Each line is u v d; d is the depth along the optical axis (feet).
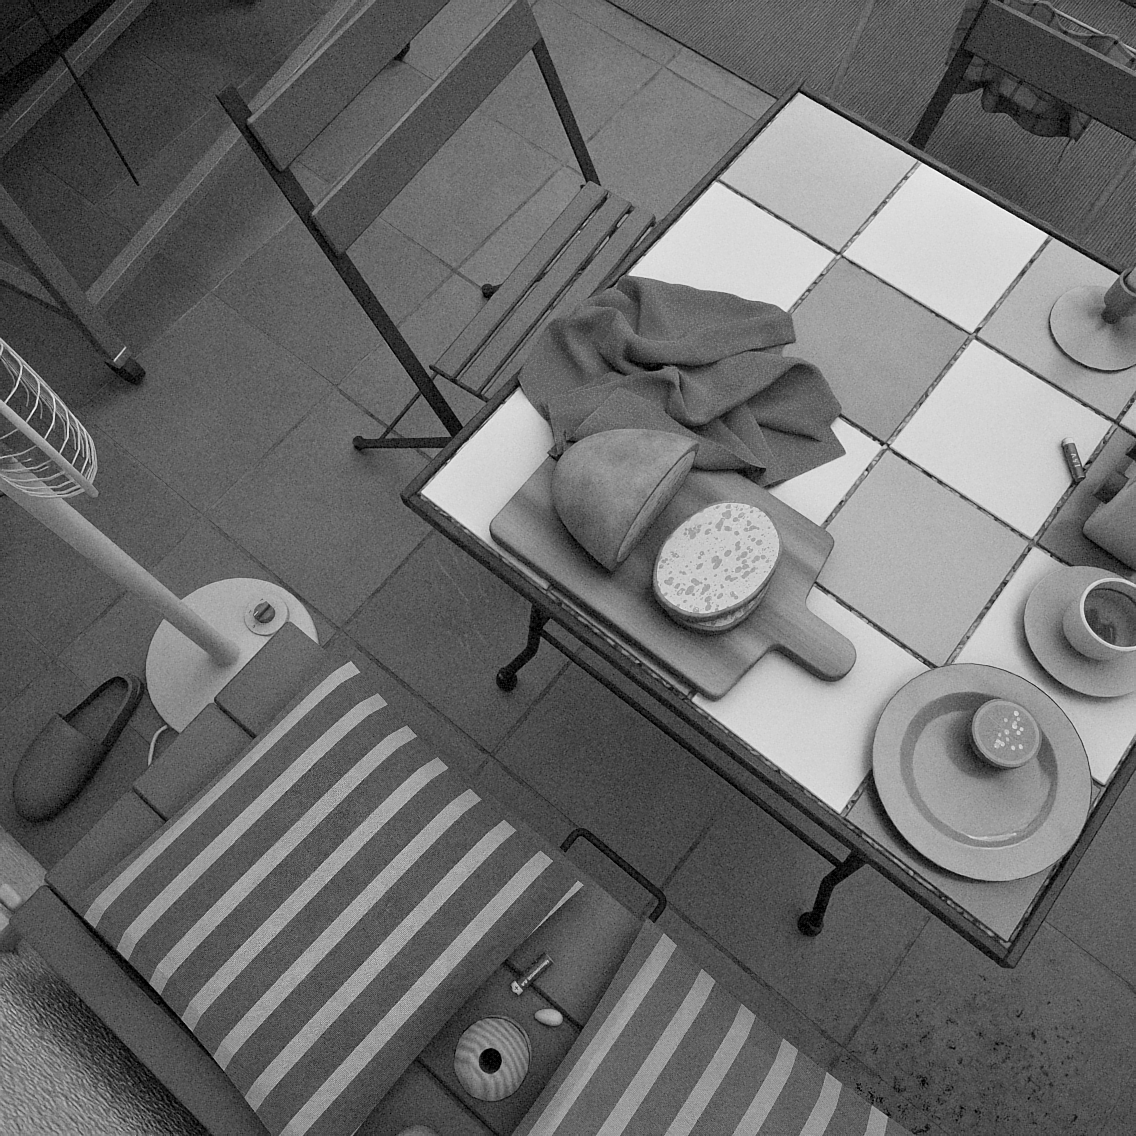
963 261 3.365
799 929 4.825
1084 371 3.206
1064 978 4.733
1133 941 4.788
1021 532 3.010
